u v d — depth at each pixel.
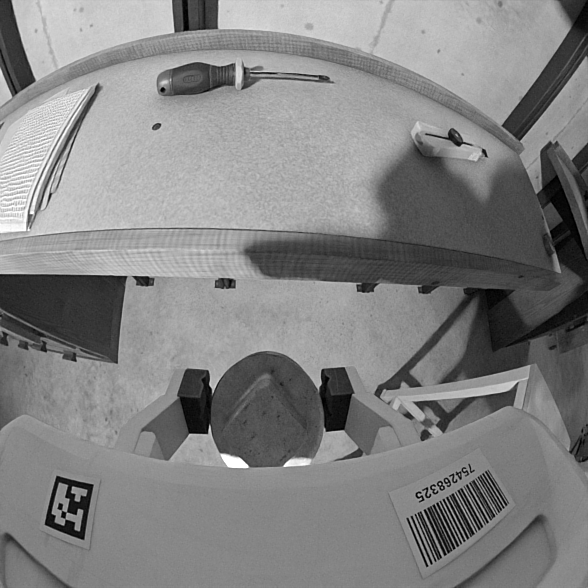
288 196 0.210
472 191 0.276
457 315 1.322
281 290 1.165
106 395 0.864
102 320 0.810
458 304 1.347
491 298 1.371
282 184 0.213
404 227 0.226
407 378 1.150
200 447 0.899
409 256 0.216
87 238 0.165
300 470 0.054
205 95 0.234
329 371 0.100
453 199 0.258
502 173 0.324
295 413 0.088
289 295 1.165
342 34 0.304
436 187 0.257
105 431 0.814
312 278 0.239
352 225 0.214
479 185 0.286
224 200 0.198
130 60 0.244
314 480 0.051
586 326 1.022
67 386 0.816
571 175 0.355
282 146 0.227
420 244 0.225
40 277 0.440
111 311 0.889
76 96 0.192
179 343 1.008
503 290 1.263
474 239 0.247
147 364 0.951
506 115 0.369
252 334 1.082
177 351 0.997
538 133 0.371
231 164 0.210
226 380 0.094
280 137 0.230
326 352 1.118
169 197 0.190
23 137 0.160
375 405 0.083
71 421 0.774
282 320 1.125
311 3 0.259
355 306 1.210
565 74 0.177
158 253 0.180
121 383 0.898
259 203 0.203
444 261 0.225
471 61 0.294
